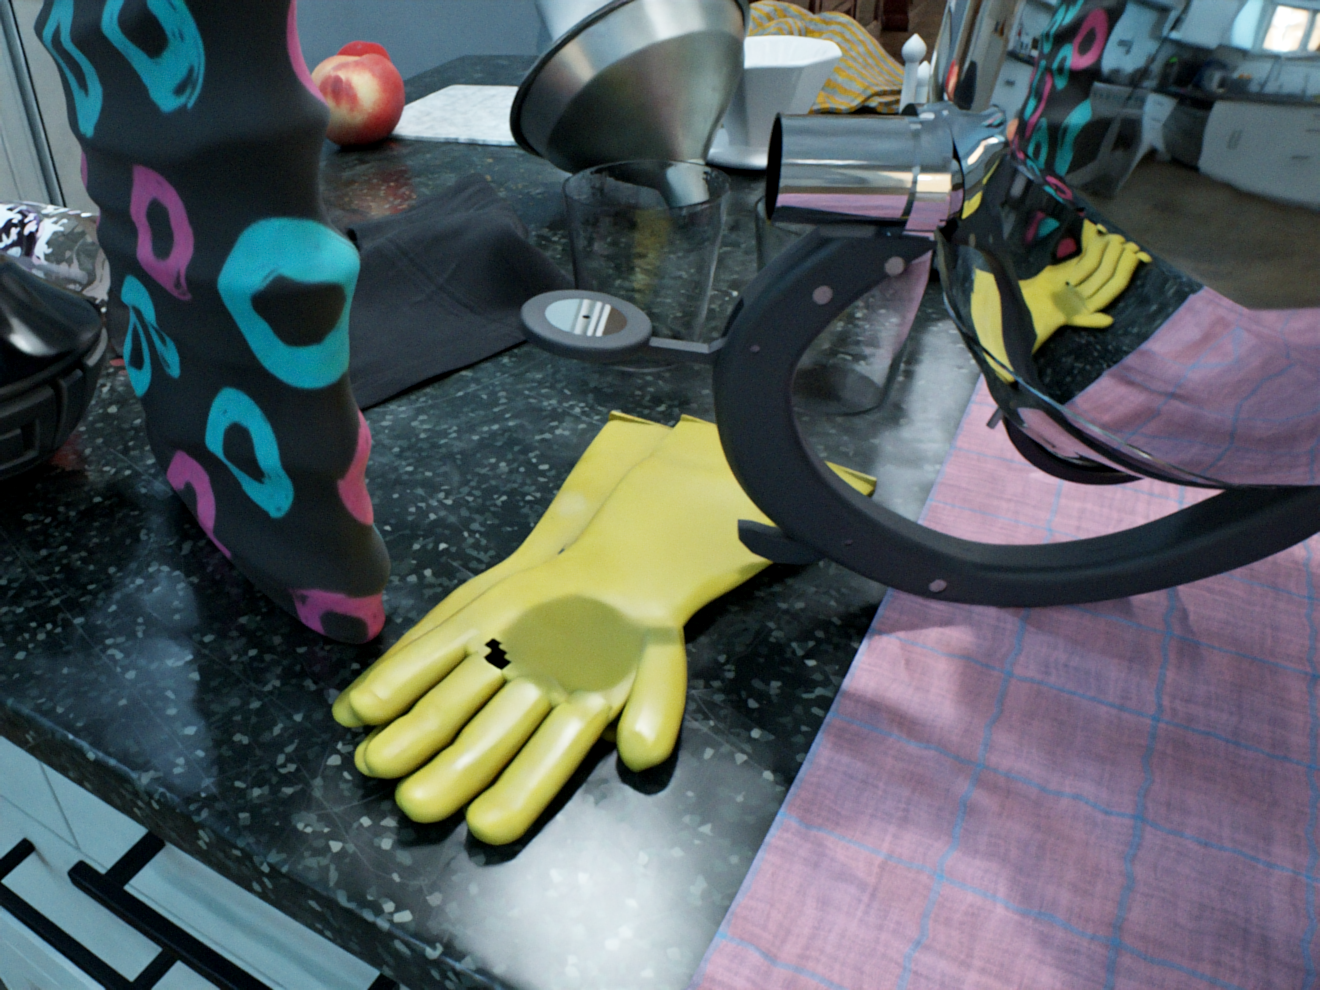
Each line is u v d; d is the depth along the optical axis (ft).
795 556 1.130
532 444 1.513
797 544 1.120
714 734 1.016
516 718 1.033
